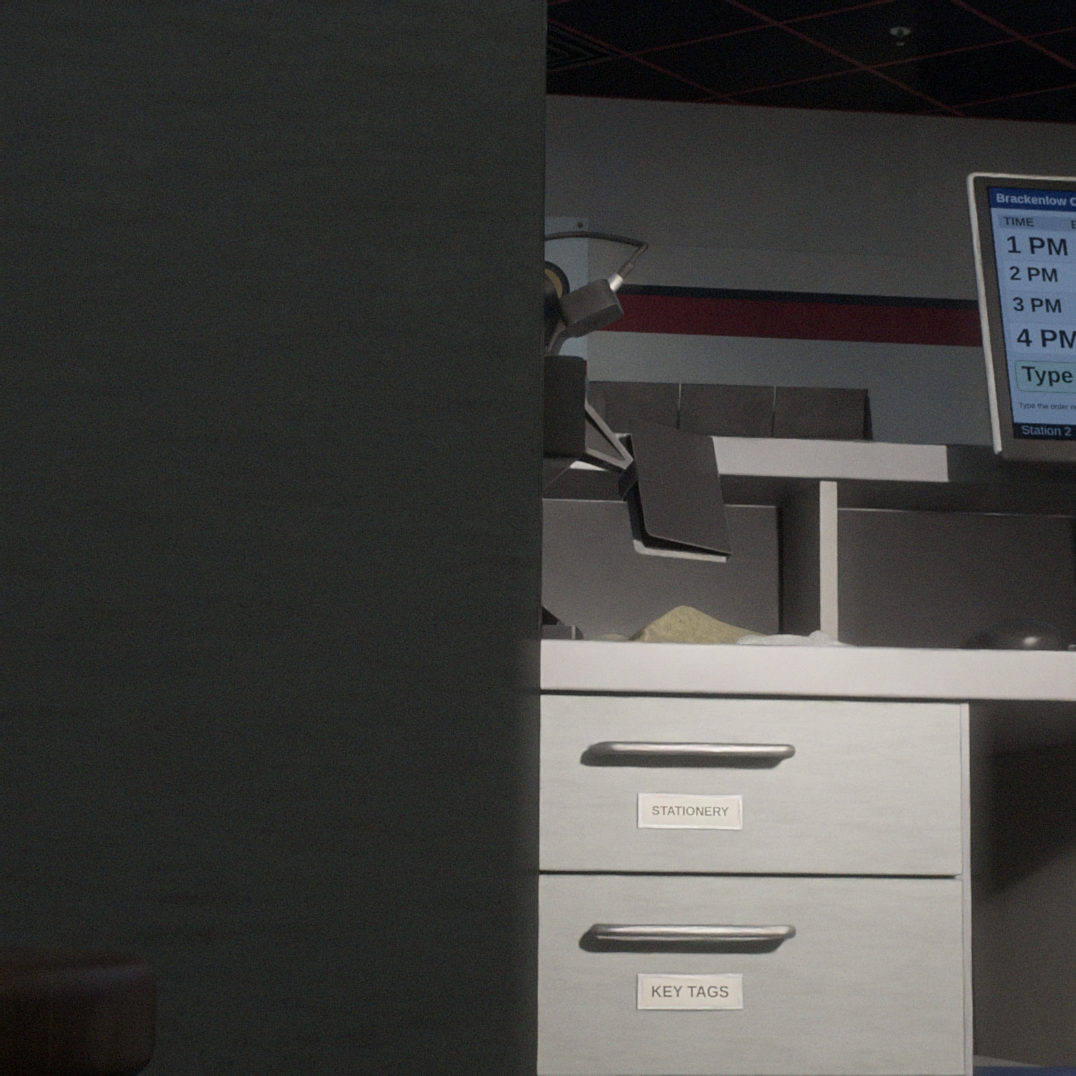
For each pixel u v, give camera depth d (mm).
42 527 941
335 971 938
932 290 10431
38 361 948
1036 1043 2773
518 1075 943
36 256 952
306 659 949
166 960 929
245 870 937
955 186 10499
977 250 2777
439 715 954
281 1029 932
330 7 980
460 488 966
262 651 947
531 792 956
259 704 945
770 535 3054
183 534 948
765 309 10315
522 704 960
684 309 10264
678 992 2063
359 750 948
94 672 937
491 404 971
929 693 2126
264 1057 930
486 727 956
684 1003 2063
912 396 10365
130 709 938
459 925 946
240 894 936
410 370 968
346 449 961
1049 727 2458
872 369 10353
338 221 971
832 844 2099
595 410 2323
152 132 964
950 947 2104
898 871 2105
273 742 944
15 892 924
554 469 1032
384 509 960
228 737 942
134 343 954
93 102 962
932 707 2125
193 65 969
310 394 961
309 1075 932
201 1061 927
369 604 955
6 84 958
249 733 943
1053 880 2738
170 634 943
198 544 948
